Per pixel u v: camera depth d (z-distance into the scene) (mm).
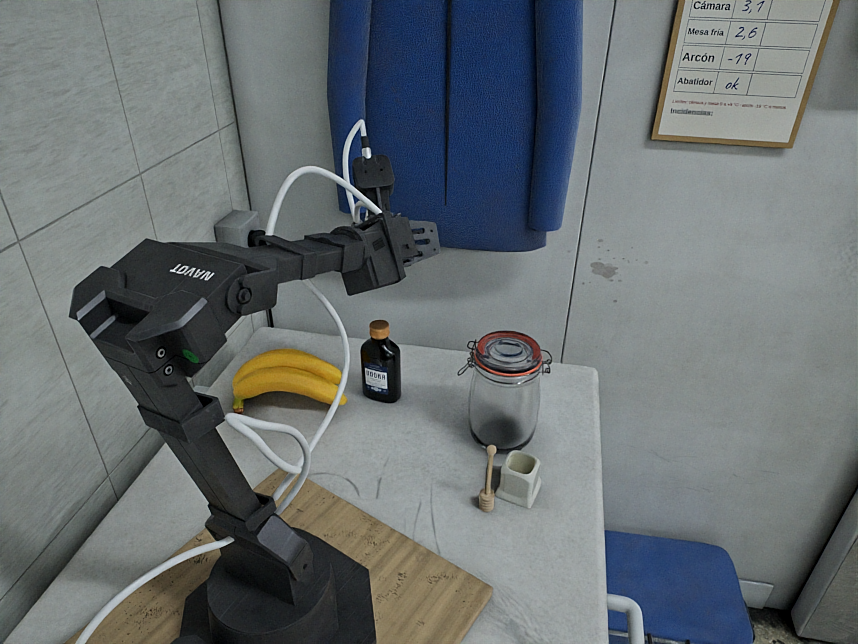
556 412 1001
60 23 773
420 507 834
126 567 750
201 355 393
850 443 1338
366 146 766
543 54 955
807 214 1103
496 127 1034
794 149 1051
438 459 909
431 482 871
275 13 1098
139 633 663
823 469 1388
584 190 1159
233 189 1242
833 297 1174
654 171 1116
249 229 1212
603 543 795
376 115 1069
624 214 1168
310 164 1238
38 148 761
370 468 892
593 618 702
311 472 884
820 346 1232
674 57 1003
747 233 1142
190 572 727
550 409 1007
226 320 411
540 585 737
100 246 888
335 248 556
